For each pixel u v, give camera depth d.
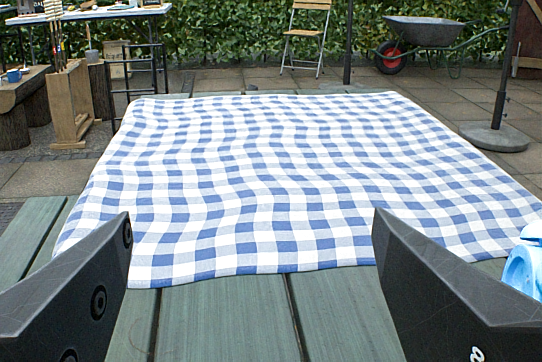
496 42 5.280
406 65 5.344
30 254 1.066
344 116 1.064
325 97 1.210
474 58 5.535
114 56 4.523
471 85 4.549
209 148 0.880
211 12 4.877
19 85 2.770
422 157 0.845
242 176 0.767
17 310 0.077
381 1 5.181
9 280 0.971
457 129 3.270
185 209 0.665
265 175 0.771
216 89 4.224
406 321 0.106
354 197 0.700
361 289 0.504
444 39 4.560
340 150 0.873
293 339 0.436
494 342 0.072
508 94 4.275
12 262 1.034
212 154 0.853
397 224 0.114
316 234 0.606
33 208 1.275
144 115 1.047
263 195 0.706
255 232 0.610
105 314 0.105
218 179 0.756
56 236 1.143
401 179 0.759
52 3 2.528
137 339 0.432
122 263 0.116
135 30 4.804
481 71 5.232
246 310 0.474
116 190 0.711
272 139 0.924
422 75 4.888
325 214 0.654
